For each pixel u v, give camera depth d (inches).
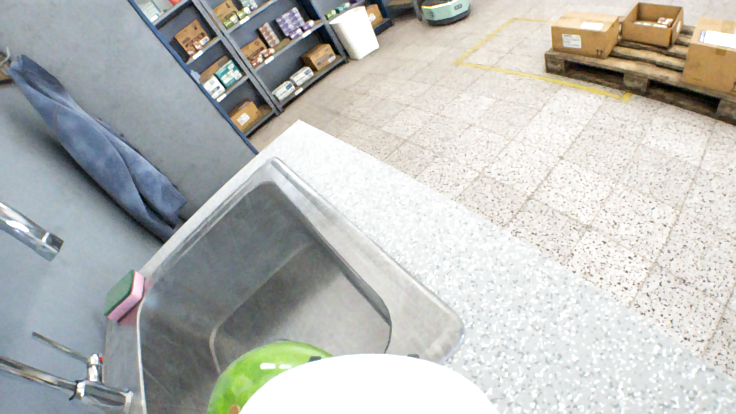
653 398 5.56
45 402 11.12
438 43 104.70
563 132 55.54
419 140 73.59
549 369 7.40
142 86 40.31
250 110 119.94
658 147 43.12
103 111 38.33
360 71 116.73
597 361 6.86
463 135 67.95
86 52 33.01
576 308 8.00
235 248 22.01
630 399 5.86
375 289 11.62
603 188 44.71
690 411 4.88
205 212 22.13
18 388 10.23
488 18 102.88
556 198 48.15
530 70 72.24
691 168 37.82
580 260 40.29
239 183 22.26
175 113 45.41
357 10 118.97
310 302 21.21
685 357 5.63
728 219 30.69
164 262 20.38
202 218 21.78
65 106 26.27
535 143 57.25
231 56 116.72
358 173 16.52
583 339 7.40
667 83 44.04
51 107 24.92
